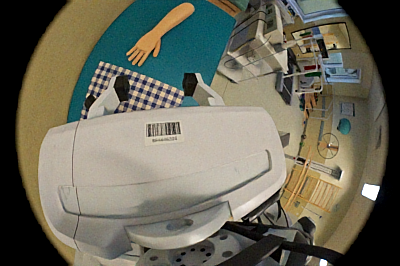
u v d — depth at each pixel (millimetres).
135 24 297
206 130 60
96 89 302
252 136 70
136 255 392
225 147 60
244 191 53
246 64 886
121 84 64
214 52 495
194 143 55
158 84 420
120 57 320
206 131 60
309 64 1795
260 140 72
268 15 451
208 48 478
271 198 71
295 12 680
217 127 63
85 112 293
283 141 1355
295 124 2591
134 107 396
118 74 336
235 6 536
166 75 427
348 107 1353
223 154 58
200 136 57
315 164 2381
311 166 2504
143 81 391
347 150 1307
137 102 398
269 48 543
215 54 500
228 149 60
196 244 55
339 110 1755
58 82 138
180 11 307
